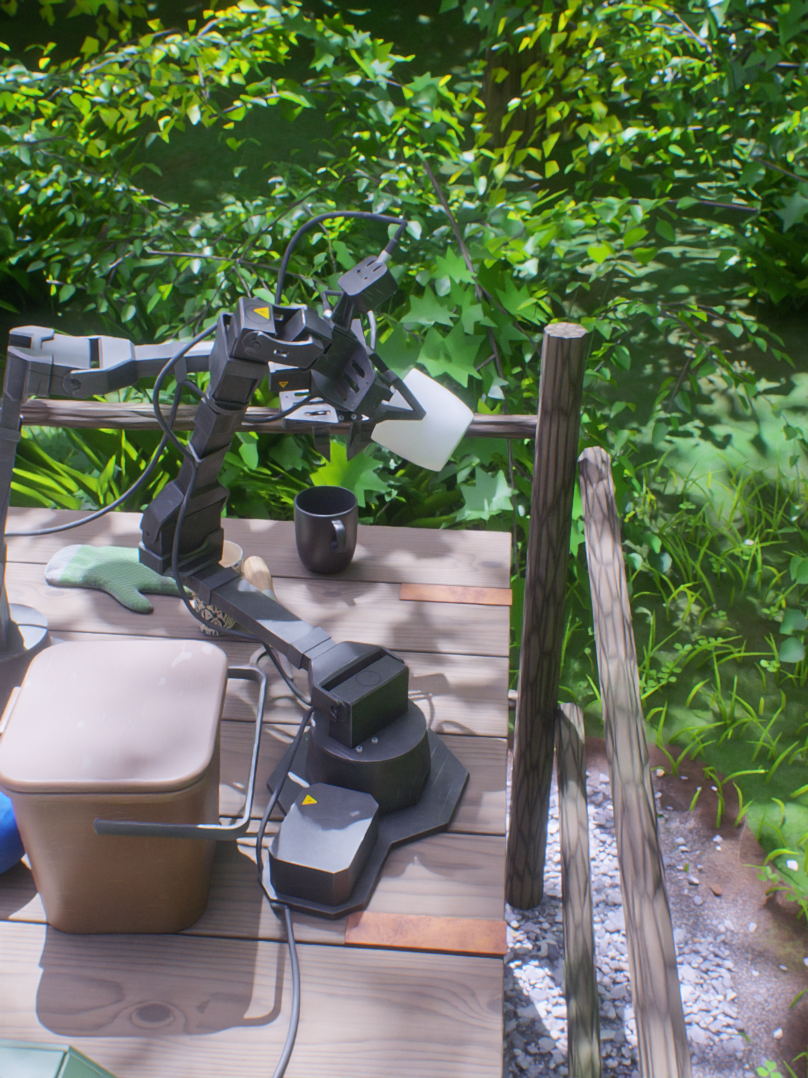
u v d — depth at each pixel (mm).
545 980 2119
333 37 4717
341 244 2735
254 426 1883
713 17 3954
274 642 1349
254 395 3111
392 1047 1069
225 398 1261
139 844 1106
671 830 2438
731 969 2137
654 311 3203
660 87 5558
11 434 1328
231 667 1274
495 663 1562
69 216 3292
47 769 1071
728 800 2507
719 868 2343
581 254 4381
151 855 1114
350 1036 1078
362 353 1235
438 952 1163
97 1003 1104
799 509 2962
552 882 2305
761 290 4139
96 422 1901
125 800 1067
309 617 1647
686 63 4748
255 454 2486
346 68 5442
